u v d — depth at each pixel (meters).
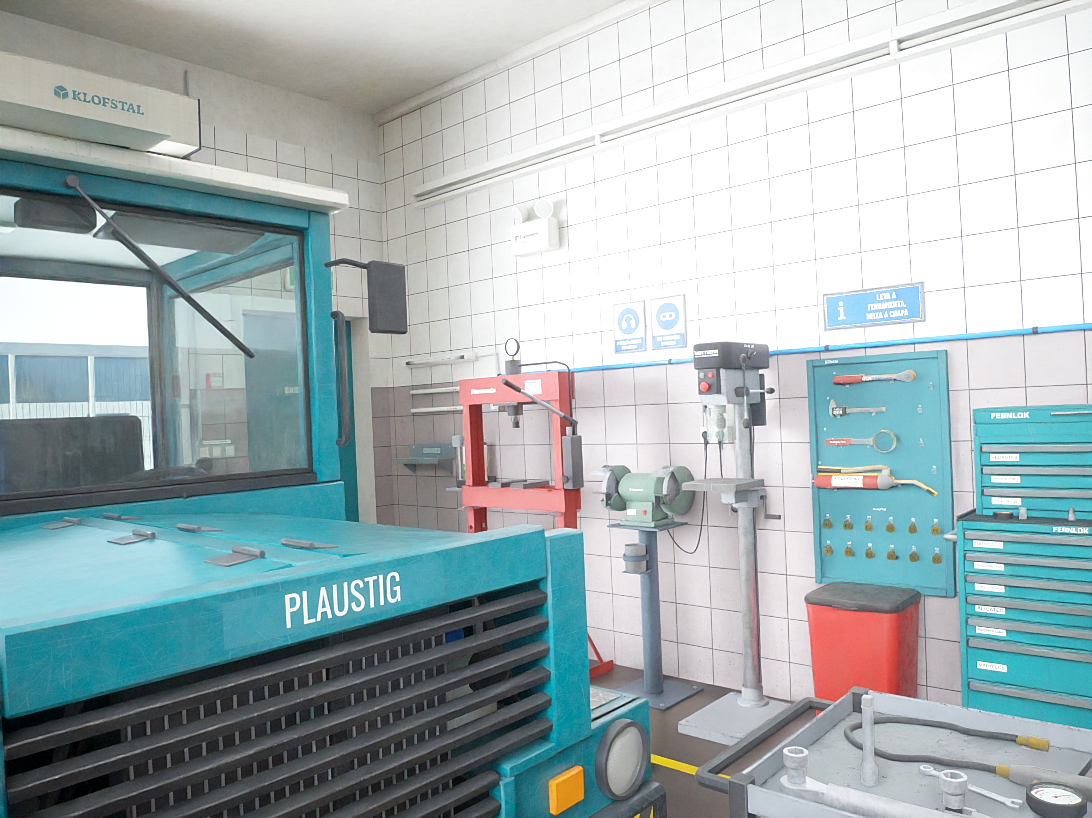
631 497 3.840
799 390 3.612
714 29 3.835
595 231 4.348
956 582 3.193
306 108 5.156
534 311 4.658
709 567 3.943
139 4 3.914
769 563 3.732
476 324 4.981
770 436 3.711
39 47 4.003
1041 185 2.952
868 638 3.039
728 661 3.887
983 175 3.083
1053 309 2.941
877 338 3.375
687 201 3.965
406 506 5.487
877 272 3.366
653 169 4.091
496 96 4.812
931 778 1.136
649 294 4.130
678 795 2.822
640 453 4.196
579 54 4.384
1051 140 2.924
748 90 3.722
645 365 4.119
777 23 3.622
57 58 4.065
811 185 3.544
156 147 4.278
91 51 4.190
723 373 3.338
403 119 5.394
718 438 3.823
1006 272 3.042
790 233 3.617
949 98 3.154
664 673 4.135
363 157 5.477
